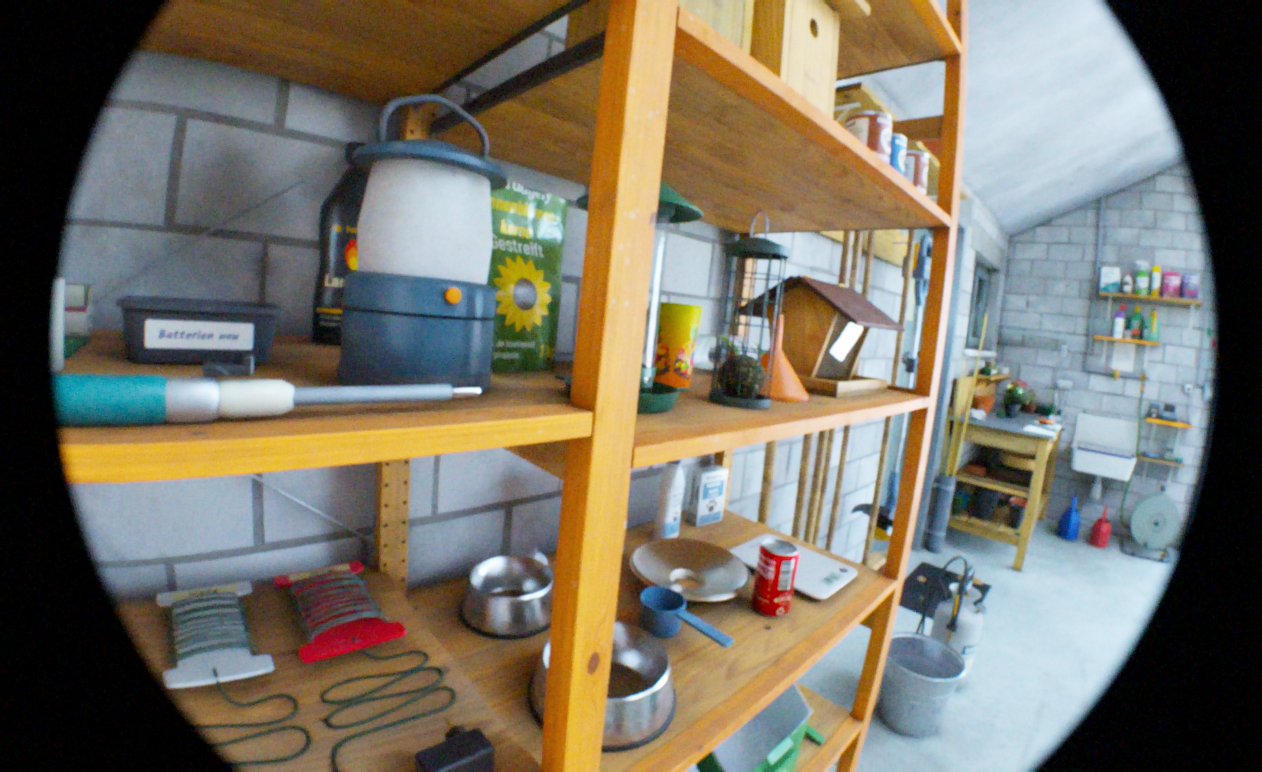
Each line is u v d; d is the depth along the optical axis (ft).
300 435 0.780
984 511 9.832
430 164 1.119
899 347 5.939
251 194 1.982
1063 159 8.947
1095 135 8.135
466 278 1.196
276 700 1.465
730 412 1.958
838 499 6.062
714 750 2.768
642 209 1.230
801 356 2.917
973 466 10.291
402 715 1.529
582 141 2.255
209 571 1.996
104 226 1.613
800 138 1.934
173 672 1.350
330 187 2.199
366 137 2.274
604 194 1.198
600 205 1.208
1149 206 10.555
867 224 3.327
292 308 2.156
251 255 2.014
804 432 1.965
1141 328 10.595
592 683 1.313
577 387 1.257
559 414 1.143
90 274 1.594
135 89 1.596
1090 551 9.980
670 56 1.232
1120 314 10.754
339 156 2.206
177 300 1.365
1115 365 11.210
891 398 2.899
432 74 1.881
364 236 1.134
